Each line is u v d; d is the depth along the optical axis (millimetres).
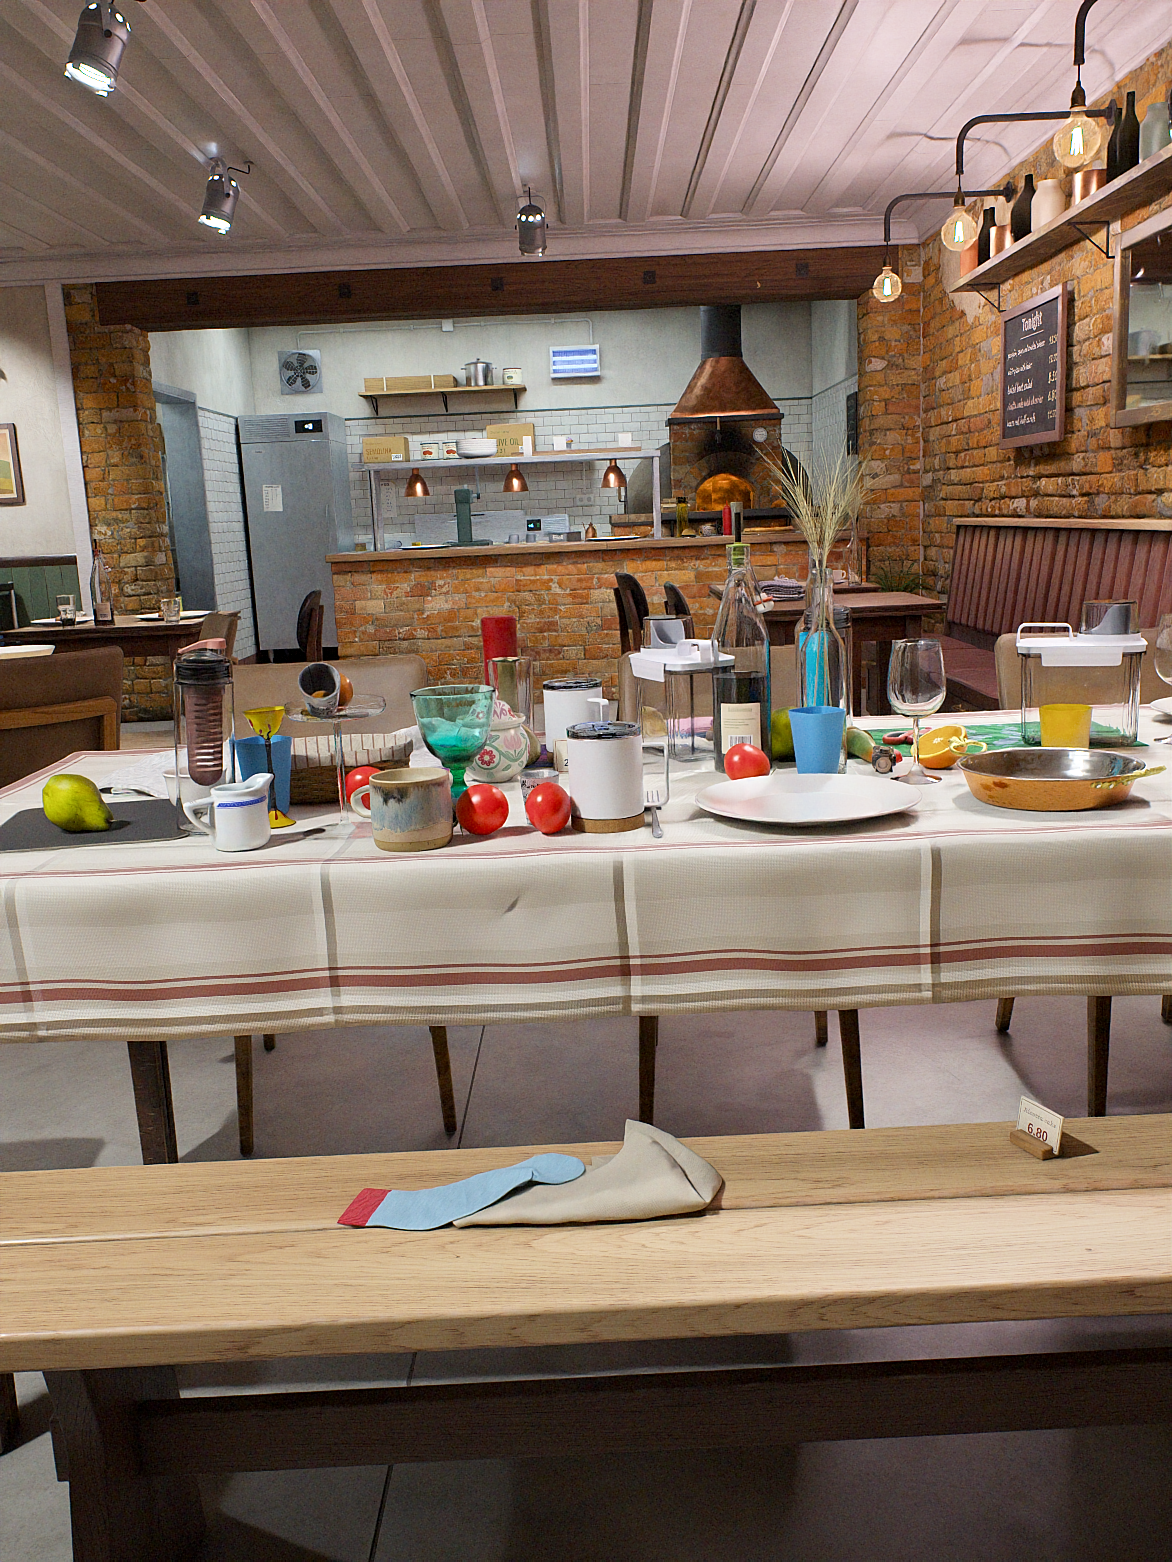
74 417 8041
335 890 1492
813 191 7163
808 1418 1378
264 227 7306
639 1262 1253
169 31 4415
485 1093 2744
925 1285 1196
